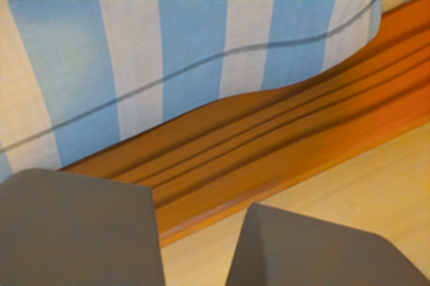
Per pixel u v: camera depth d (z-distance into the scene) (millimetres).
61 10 273
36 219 73
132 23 298
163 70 338
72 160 366
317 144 374
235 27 333
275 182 369
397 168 390
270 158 372
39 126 331
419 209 384
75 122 341
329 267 79
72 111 333
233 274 91
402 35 391
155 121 370
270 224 83
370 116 379
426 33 392
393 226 382
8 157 340
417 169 390
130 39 307
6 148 334
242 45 347
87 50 300
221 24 327
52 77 305
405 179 388
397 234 381
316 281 77
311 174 378
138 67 327
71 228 74
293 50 355
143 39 311
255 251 82
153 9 297
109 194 80
